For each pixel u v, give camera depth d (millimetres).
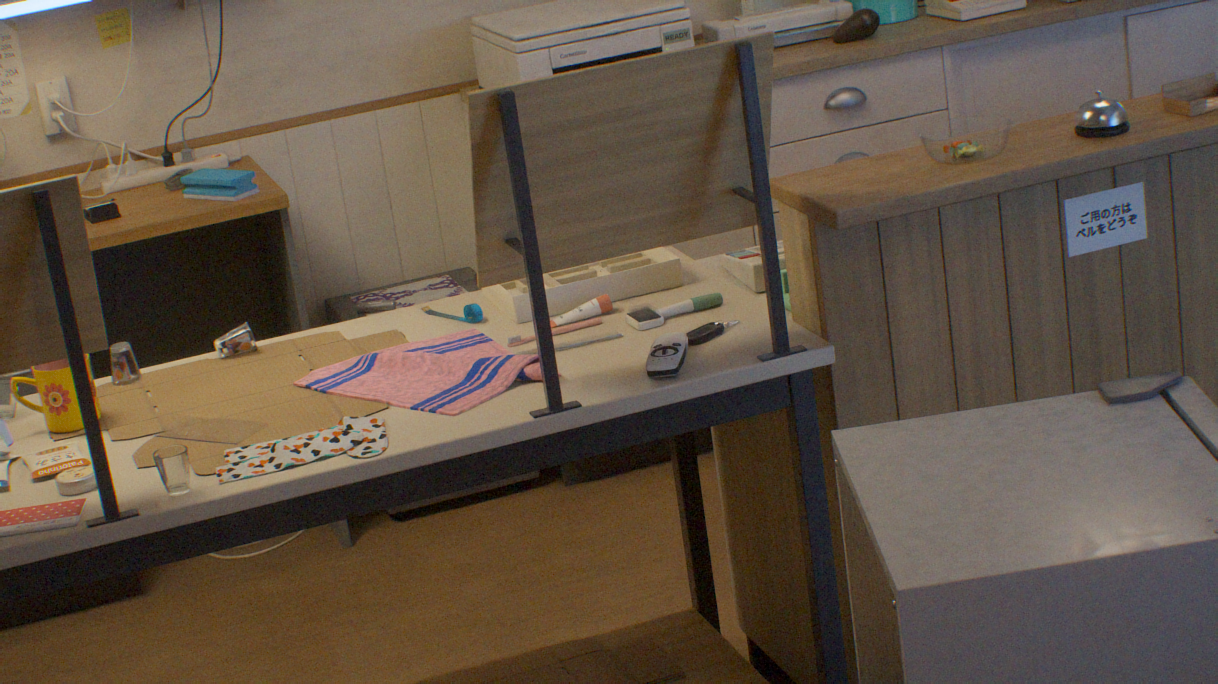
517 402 3186
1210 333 3543
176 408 3367
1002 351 3425
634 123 3107
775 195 3359
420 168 5178
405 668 4281
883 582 2417
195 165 4913
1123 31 5196
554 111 3047
